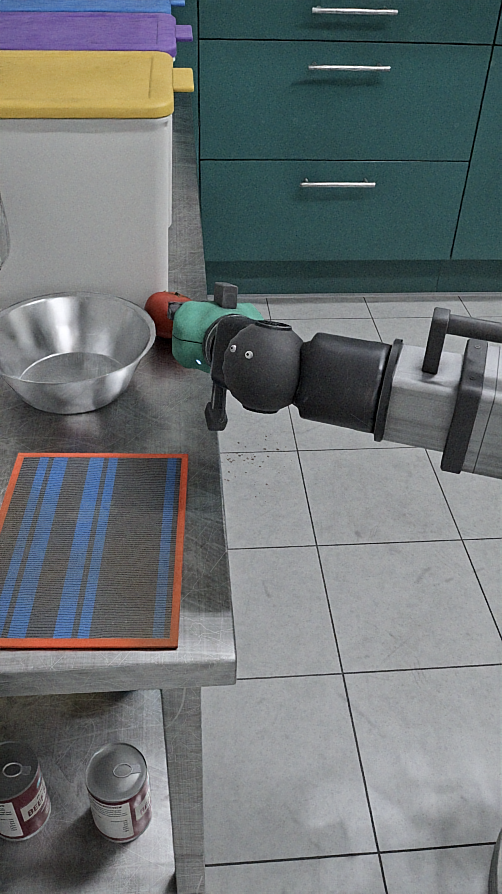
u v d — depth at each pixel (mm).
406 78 1901
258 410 631
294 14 1789
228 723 1232
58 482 737
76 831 955
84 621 611
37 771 906
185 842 815
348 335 2176
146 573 652
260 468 1719
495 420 559
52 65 946
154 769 1022
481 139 2013
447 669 1323
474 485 1696
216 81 1870
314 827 1106
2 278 939
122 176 867
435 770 1179
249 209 2085
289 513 1610
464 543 1558
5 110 804
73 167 856
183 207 1275
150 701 1101
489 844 1093
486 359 585
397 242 2182
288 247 2165
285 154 1998
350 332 2189
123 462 762
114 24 1149
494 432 565
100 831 946
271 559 1509
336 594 1445
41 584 639
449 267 2318
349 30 1821
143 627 608
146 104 816
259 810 1123
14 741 930
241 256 2171
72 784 1002
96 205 887
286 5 1776
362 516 1610
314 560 1510
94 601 627
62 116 813
